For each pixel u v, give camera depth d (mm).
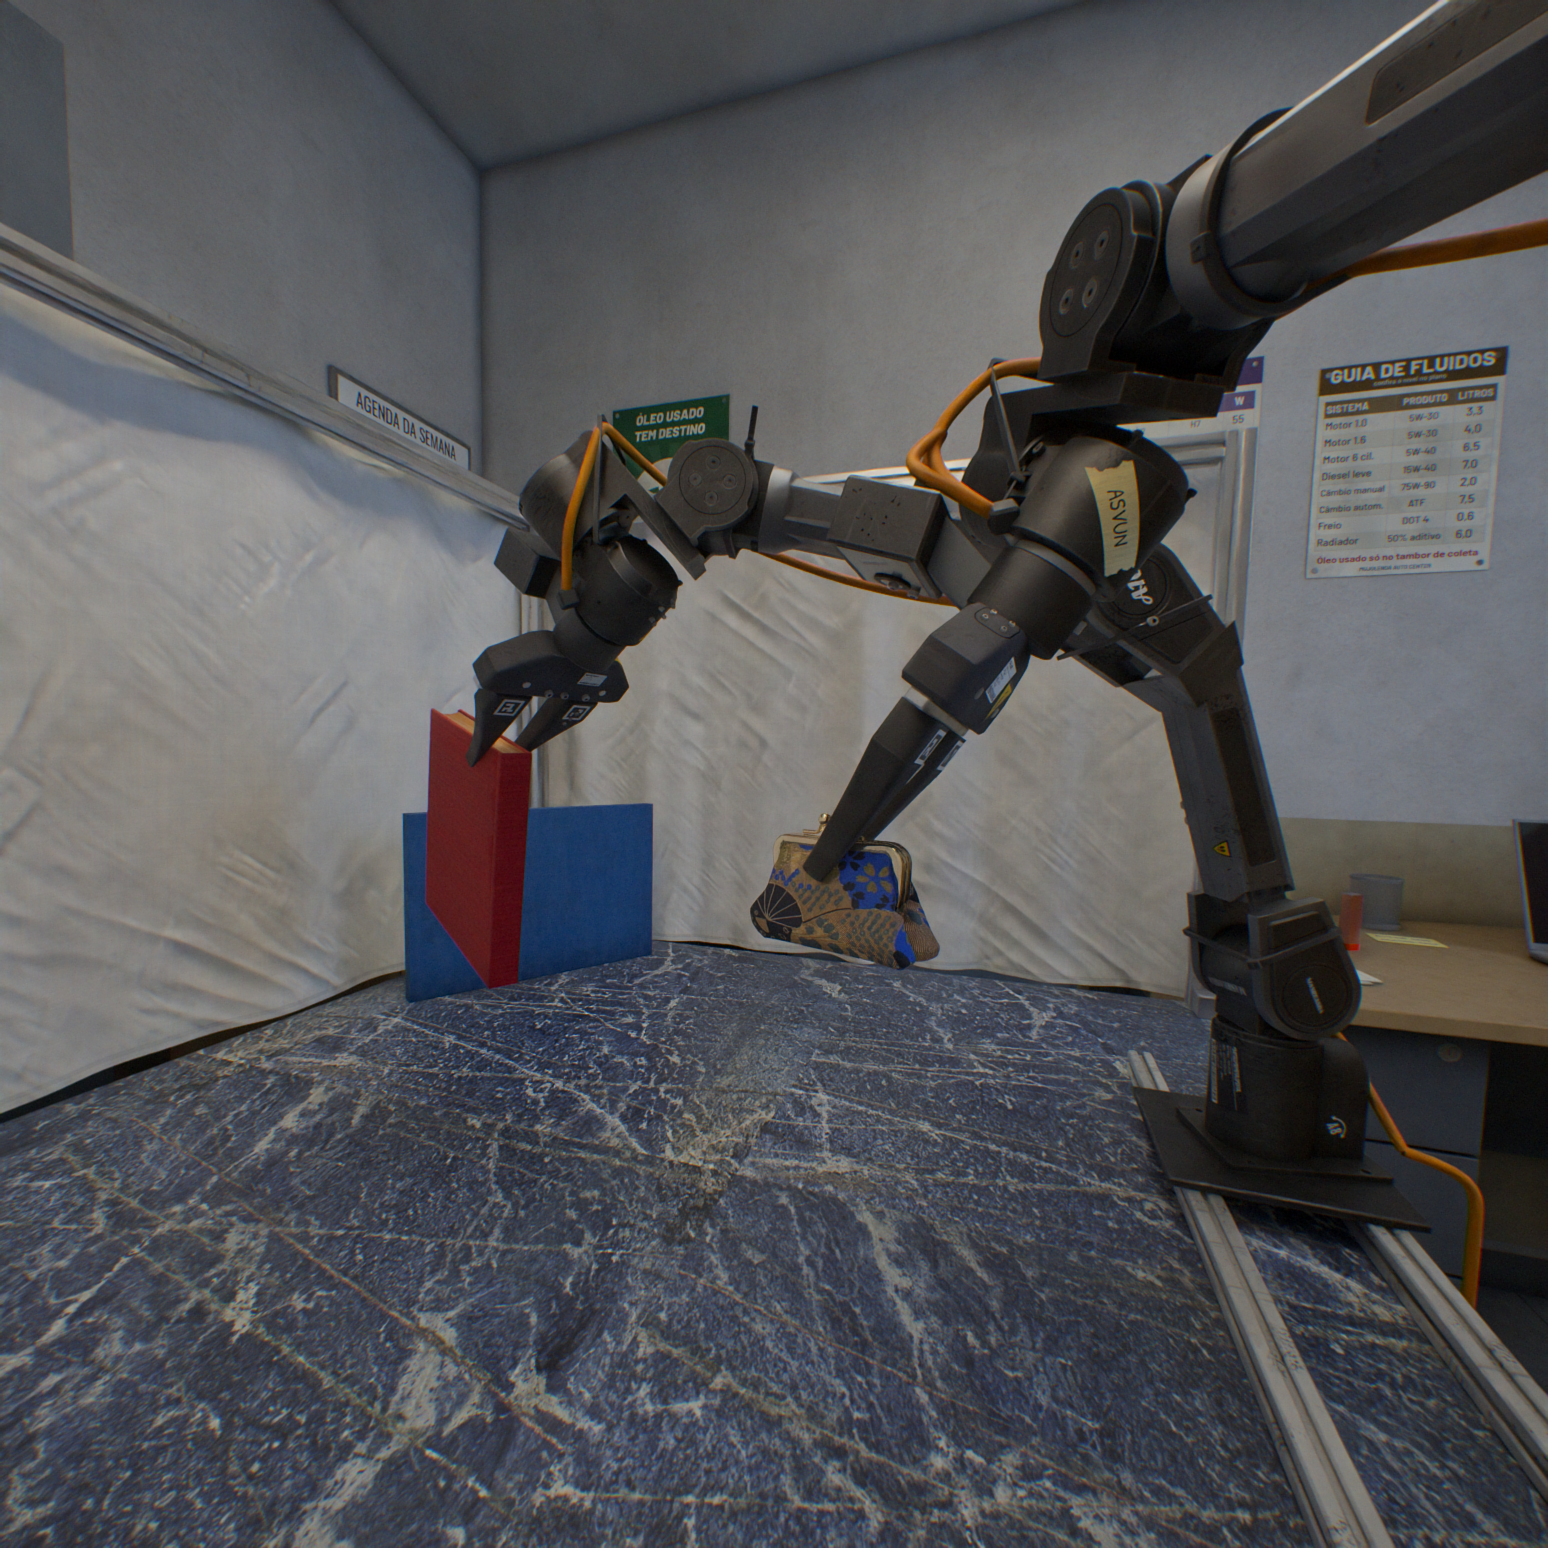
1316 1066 480
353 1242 434
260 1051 698
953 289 1680
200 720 712
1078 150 1582
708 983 923
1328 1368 356
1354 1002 463
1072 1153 545
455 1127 566
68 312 574
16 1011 585
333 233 1617
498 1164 517
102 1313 377
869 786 326
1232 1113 497
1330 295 1459
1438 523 1426
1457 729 1439
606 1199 479
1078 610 315
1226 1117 501
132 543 654
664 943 1108
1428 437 1422
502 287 2052
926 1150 545
